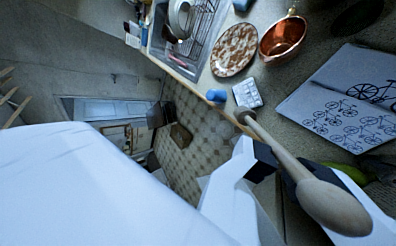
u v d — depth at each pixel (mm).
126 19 1099
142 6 940
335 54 195
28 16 976
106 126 2391
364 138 179
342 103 195
